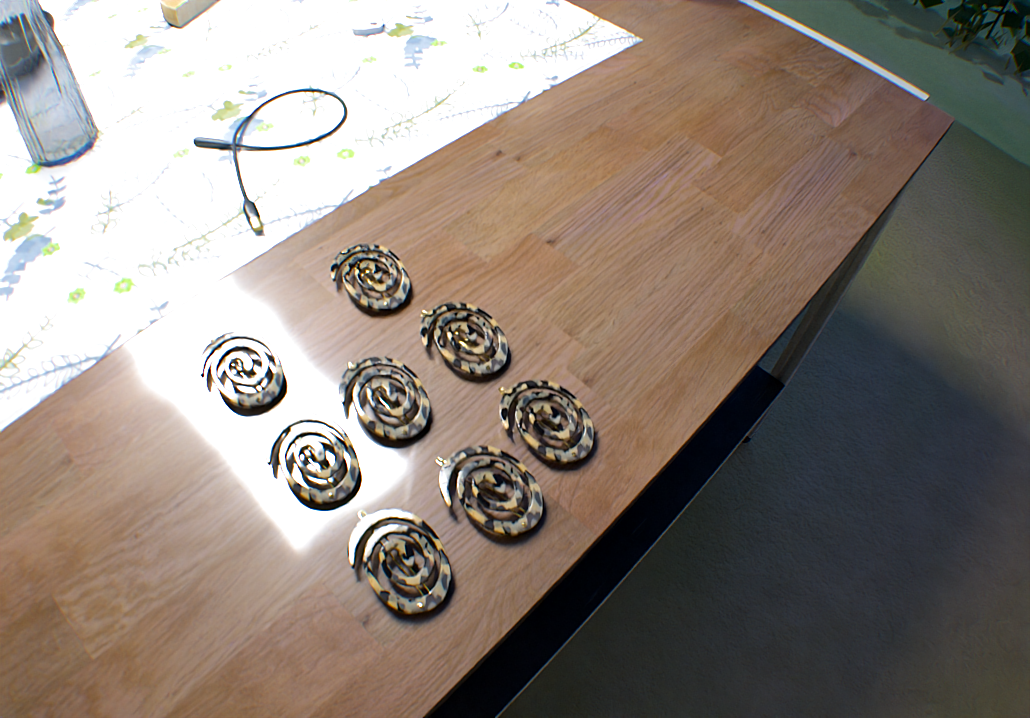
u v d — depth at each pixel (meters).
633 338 0.590
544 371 0.563
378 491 0.491
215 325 0.562
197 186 0.656
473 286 0.608
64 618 0.412
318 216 0.643
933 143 0.823
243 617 0.429
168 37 0.821
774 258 0.663
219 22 0.846
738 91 0.834
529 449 0.521
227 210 0.639
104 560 0.439
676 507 1.181
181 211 0.635
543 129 0.748
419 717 0.405
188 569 0.443
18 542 0.437
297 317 0.574
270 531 0.466
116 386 0.519
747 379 1.351
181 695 0.395
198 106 0.734
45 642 0.400
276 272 0.600
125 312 0.561
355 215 0.648
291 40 0.824
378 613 0.441
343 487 0.481
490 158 0.711
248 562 0.451
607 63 0.842
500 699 0.978
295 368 0.544
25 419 0.493
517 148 0.725
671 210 0.688
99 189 0.647
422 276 0.610
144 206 0.636
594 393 0.554
